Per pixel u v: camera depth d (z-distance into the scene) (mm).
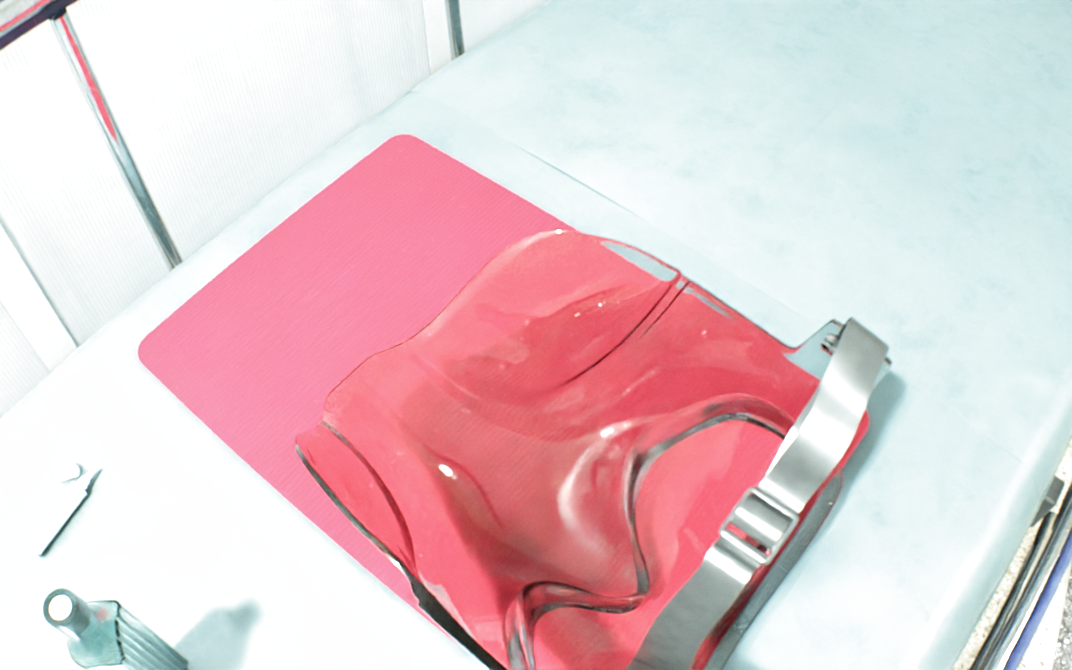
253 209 733
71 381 634
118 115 781
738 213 721
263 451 597
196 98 850
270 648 523
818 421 488
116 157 673
